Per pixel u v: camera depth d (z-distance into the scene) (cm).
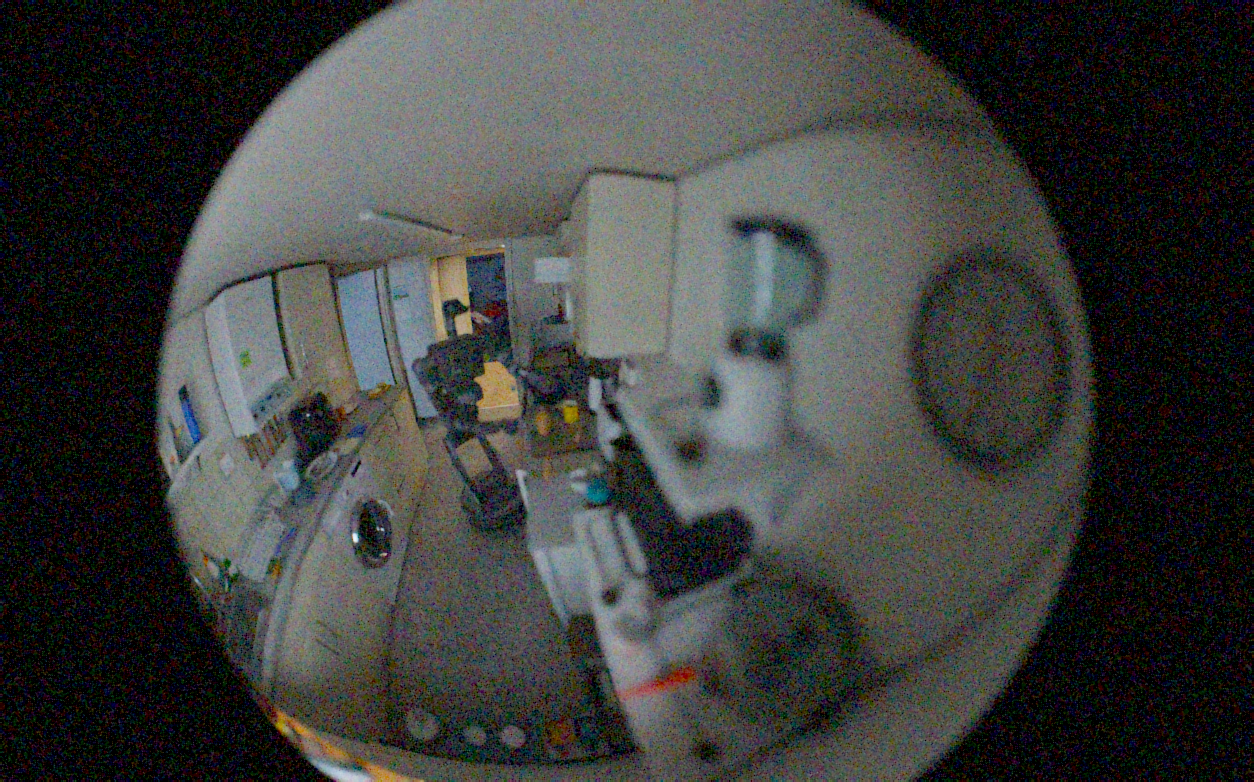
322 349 111.1
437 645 104.6
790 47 9.0
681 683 39.4
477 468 246.9
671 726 32.0
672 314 101.5
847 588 37.7
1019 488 9.2
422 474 220.4
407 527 171.3
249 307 41.3
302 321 87.8
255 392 52.9
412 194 61.4
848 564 38.5
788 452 46.1
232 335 32.6
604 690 89.5
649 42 14.2
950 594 16.5
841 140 24.0
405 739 42.9
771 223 29.5
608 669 101.6
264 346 57.6
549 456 125.6
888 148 17.1
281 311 69.8
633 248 88.1
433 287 366.3
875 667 24.9
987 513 14.0
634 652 44.7
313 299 95.1
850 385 39.0
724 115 32.1
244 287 34.0
